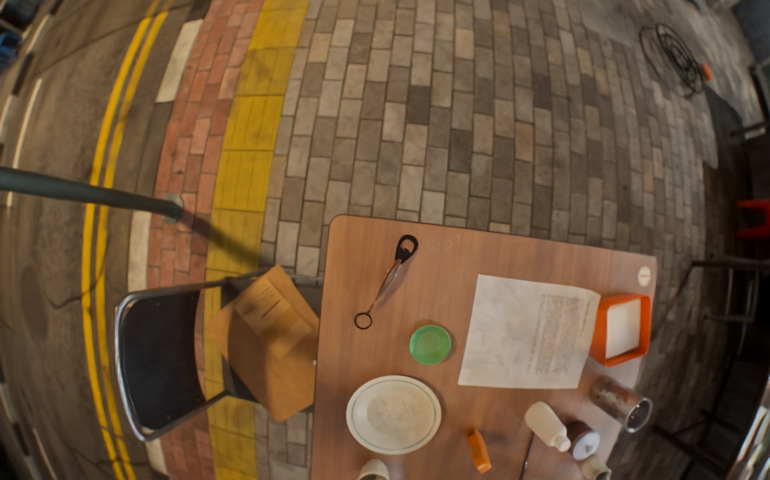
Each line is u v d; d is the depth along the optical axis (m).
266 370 0.809
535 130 1.240
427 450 0.516
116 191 0.901
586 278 0.502
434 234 0.515
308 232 1.284
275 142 1.295
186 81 1.312
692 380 1.186
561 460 0.503
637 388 1.212
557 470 0.503
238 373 0.813
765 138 0.819
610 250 0.500
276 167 1.287
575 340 0.502
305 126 1.283
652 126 1.204
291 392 0.806
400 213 1.267
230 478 1.308
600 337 0.449
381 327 0.519
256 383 0.810
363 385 0.500
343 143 1.275
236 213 1.299
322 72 1.279
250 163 1.292
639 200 1.214
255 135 1.291
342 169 1.276
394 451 0.500
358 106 1.272
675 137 1.194
